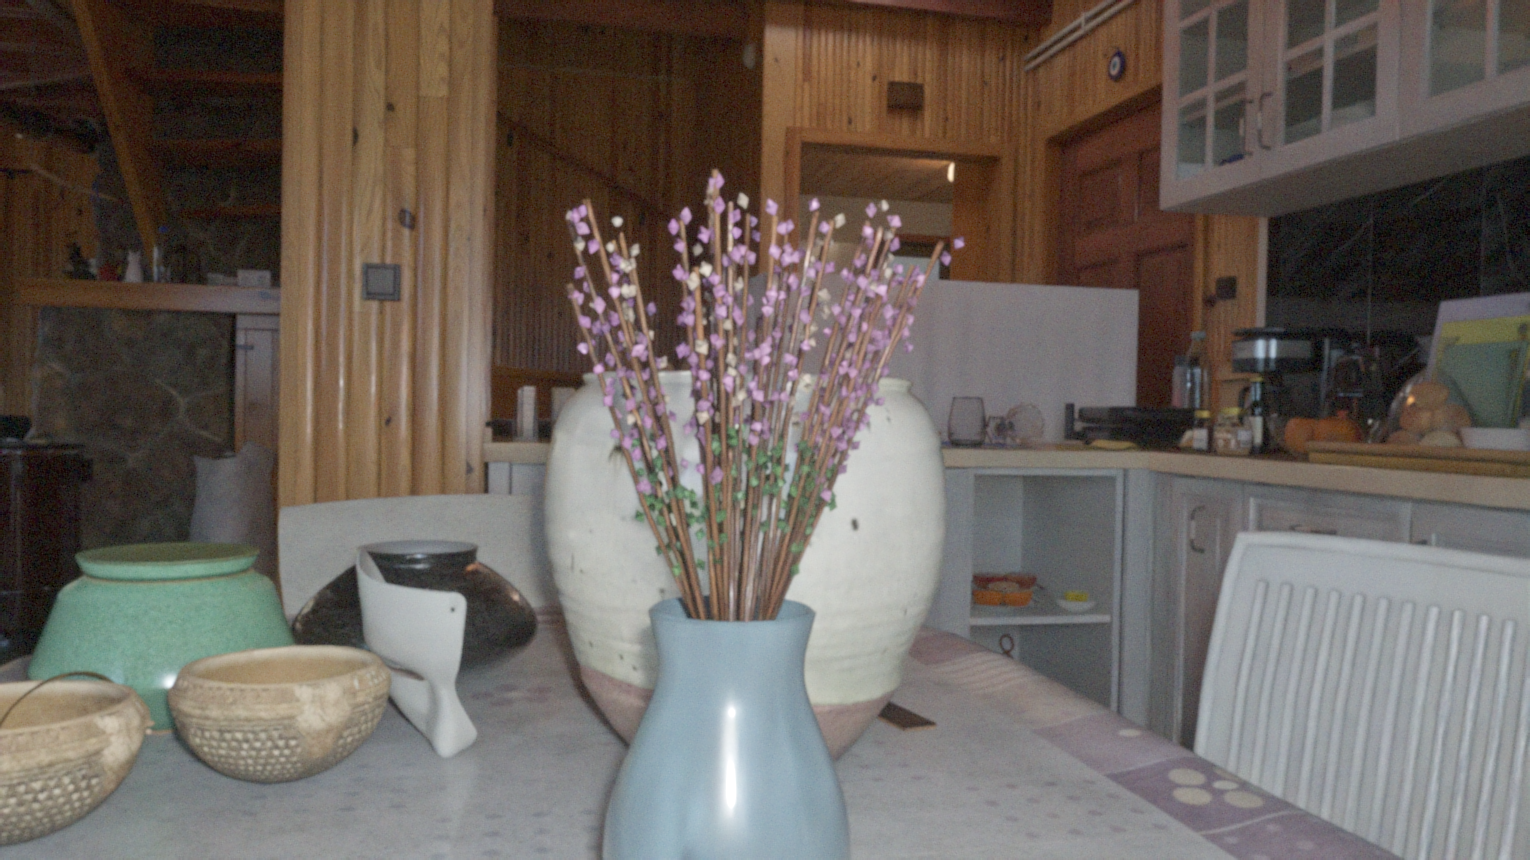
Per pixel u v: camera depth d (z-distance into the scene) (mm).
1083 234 4388
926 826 632
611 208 6046
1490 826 804
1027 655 3144
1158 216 3858
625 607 630
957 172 4801
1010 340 3491
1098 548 2781
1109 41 4096
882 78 4570
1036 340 3514
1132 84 3941
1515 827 786
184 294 4541
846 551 618
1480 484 1767
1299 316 3080
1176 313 3750
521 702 877
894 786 699
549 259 5979
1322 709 934
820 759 430
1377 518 2011
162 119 5157
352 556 1346
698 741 414
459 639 691
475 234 2147
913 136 4584
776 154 4479
